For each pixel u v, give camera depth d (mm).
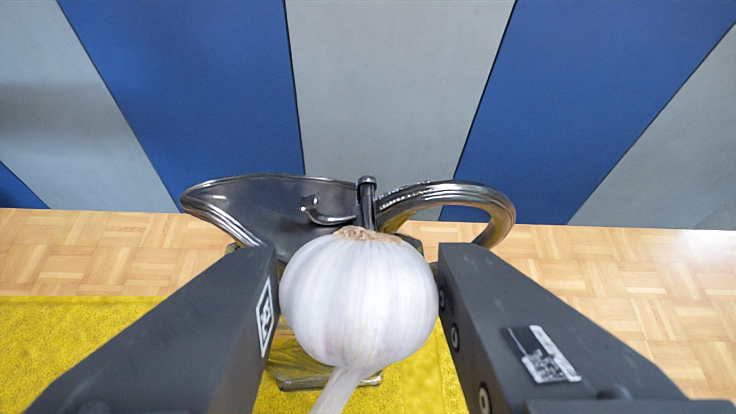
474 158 762
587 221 930
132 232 481
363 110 671
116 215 494
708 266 492
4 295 430
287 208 214
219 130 715
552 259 487
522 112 669
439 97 646
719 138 709
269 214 205
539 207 888
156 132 722
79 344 400
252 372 103
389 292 112
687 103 647
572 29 548
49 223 483
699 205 872
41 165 803
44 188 865
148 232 482
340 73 613
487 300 104
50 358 392
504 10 528
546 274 475
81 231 478
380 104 660
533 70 602
